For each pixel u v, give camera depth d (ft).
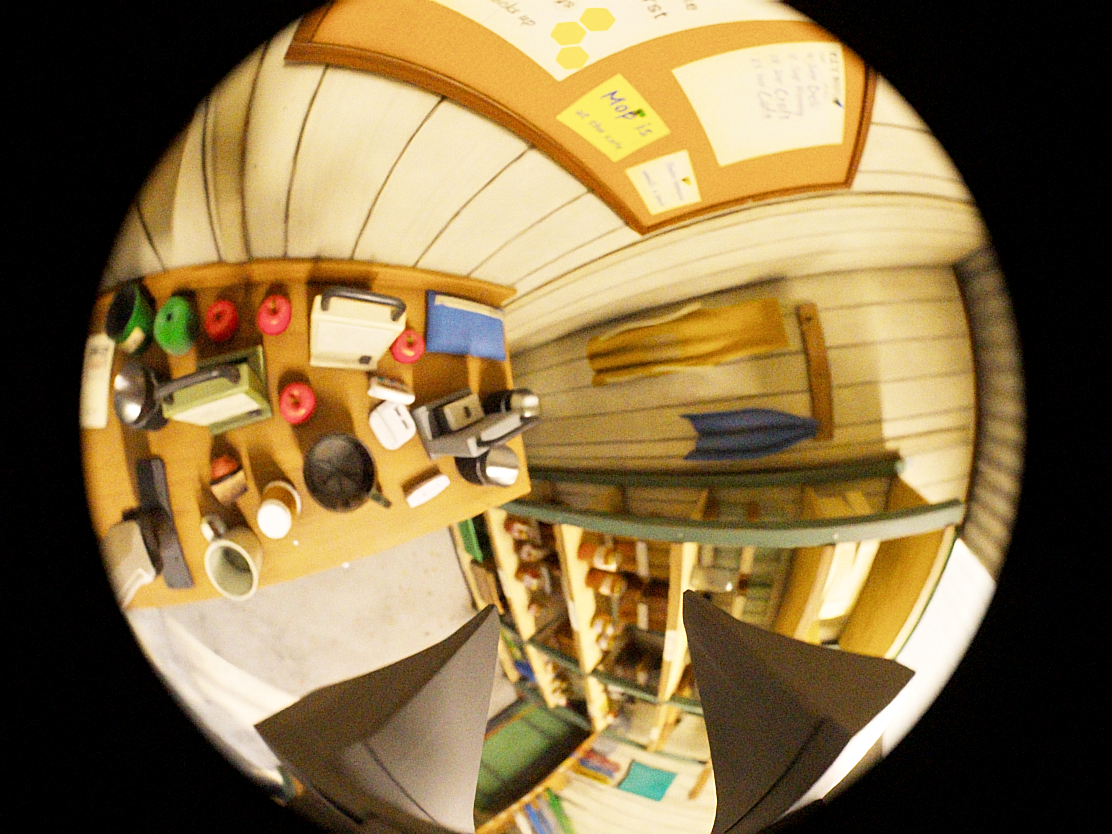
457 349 1.677
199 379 0.271
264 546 0.702
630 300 2.581
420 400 1.533
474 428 1.318
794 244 1.208
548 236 1.323
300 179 0.397
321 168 0.412
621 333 3.023
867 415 1.439
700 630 0.183
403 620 3.387
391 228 0.924
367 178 0.574
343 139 0.350
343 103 0.216
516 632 3.620
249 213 0.356
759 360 2.215
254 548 0.587
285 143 0.216
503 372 2.066
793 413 2.035
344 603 2.716
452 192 0.825
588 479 3.664
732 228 1.194
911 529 0.520
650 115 0.467
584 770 2.148
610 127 0.543
